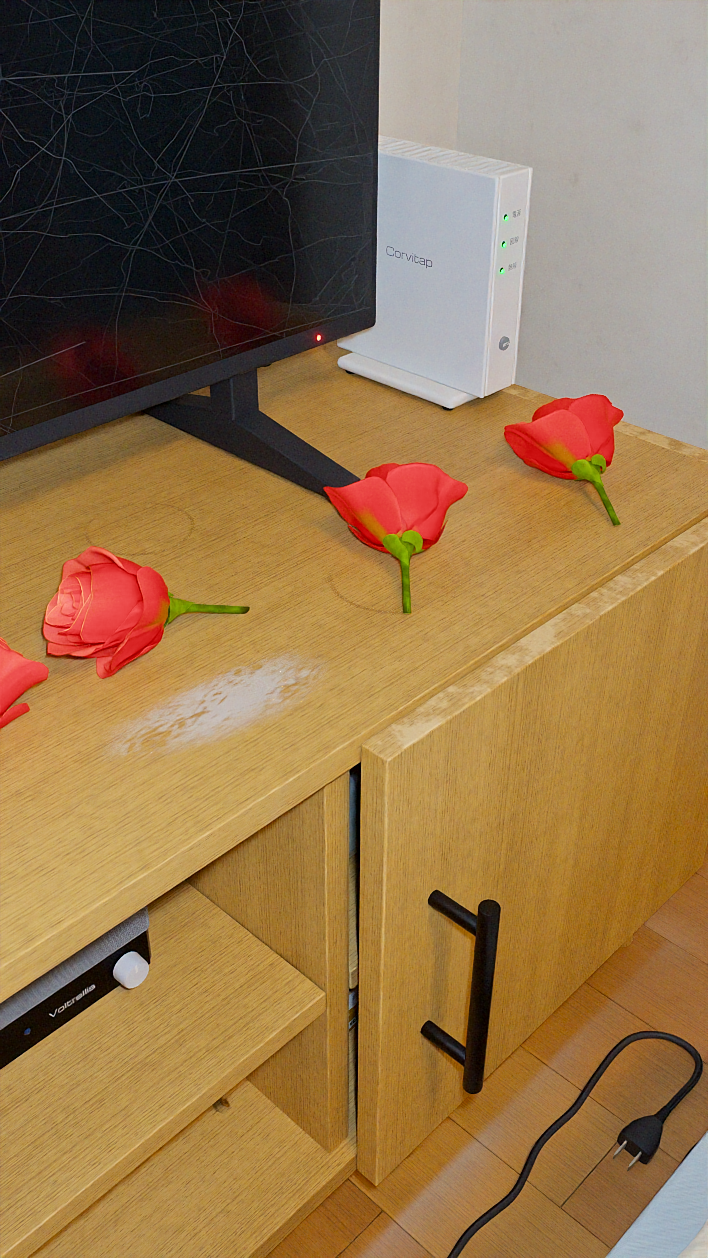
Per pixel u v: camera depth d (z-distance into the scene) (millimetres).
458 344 877
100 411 715
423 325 893
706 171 1024
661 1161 896
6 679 557
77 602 601
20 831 523
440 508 700
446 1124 920
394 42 1080
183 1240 723
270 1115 793
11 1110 619
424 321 891
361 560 714
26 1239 565
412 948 669
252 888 696
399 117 1122
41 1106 621
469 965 735
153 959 701
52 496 779
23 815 531
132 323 705
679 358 1114
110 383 711
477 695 612
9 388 663
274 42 700
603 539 737
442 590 687
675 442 851
